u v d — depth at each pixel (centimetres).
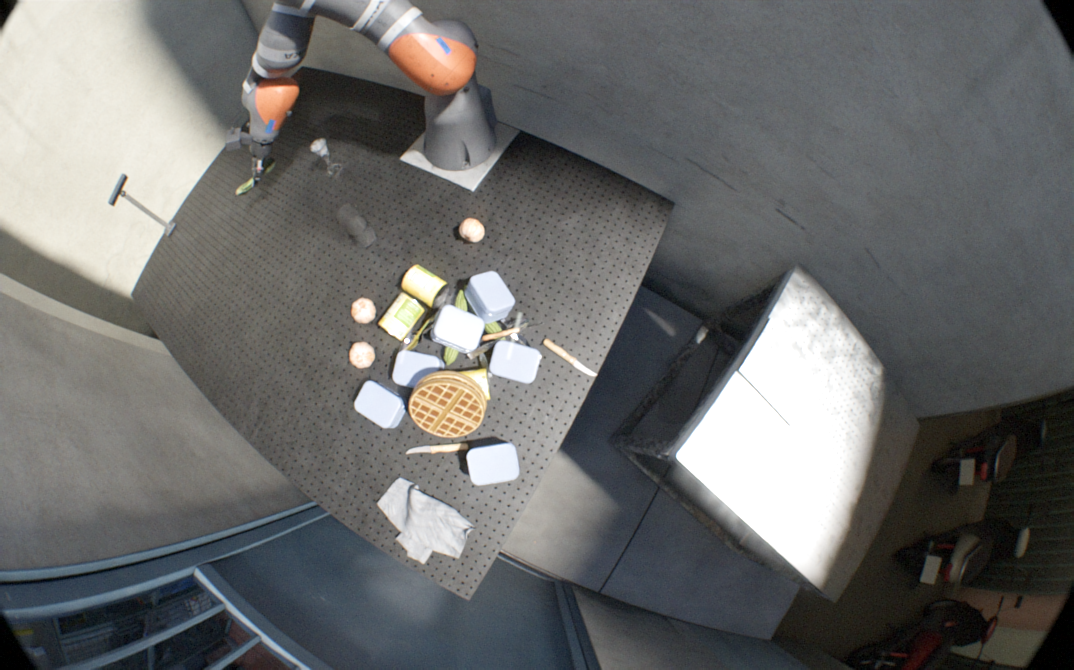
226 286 95.7
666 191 113.3
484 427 88.9
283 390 88.5
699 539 146.2
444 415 82.4
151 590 25.4
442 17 85.8
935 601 119.3
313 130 112.9
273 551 59.8
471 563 79.5
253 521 61.4
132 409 56.1
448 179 106.2
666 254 145.2
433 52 65.8
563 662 74.2
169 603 65.4
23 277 44.8
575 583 140.2
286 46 56.5
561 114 105.9
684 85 74.6
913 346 90.8
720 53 61.2
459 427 84.5
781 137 70.7
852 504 77.7
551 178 108.5
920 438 170.2
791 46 49.2
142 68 69.5
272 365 90.2
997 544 77.3
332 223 102.3
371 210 103.8
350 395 89.4
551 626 94.3
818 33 42.5
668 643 104.0
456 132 94.6
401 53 65.3
